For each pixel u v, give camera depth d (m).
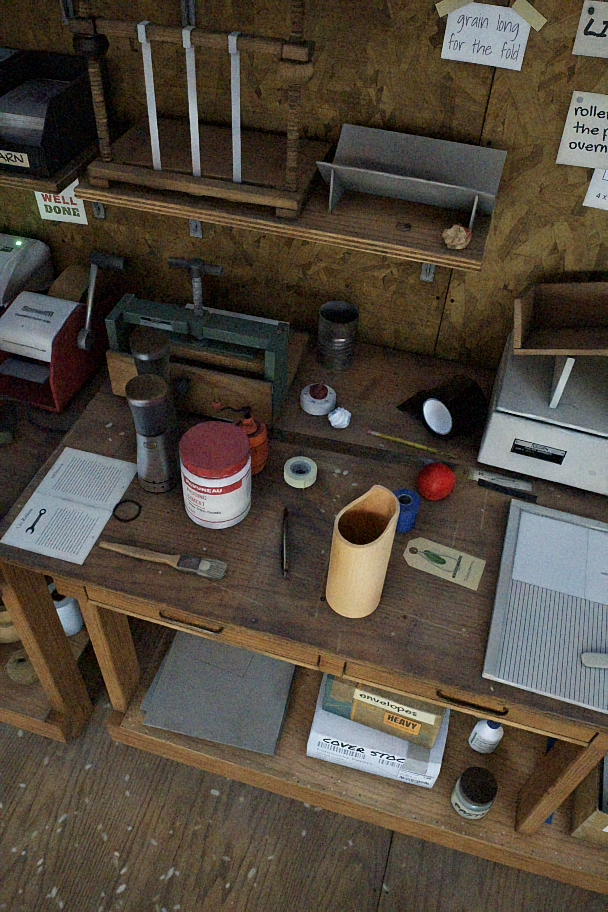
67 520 1.137
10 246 1.486
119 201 1.118
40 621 1.453
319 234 1.059
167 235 1.449
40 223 1.518
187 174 1.111
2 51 1.258
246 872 1.604
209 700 1.652
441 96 1.120
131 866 1.602
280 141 1.196
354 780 1.561
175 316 1.232
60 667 1.597
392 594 1.067
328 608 1.046
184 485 1.101
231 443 1.078
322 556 1.110
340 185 1.110
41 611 1.448
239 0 1.106
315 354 1.452
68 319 1.304
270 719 1.626
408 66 1.104
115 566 1.082
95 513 1.149
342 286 1.415
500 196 1.203
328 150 1.179
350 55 1.117
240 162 1.067
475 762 1.598
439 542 1.137
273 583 1.072
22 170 1.146
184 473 1.075
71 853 1.615
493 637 1.009
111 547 1.095
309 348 1.465
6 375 1.371
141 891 1.568
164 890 1.572
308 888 1.587
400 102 1.144
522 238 1.242
